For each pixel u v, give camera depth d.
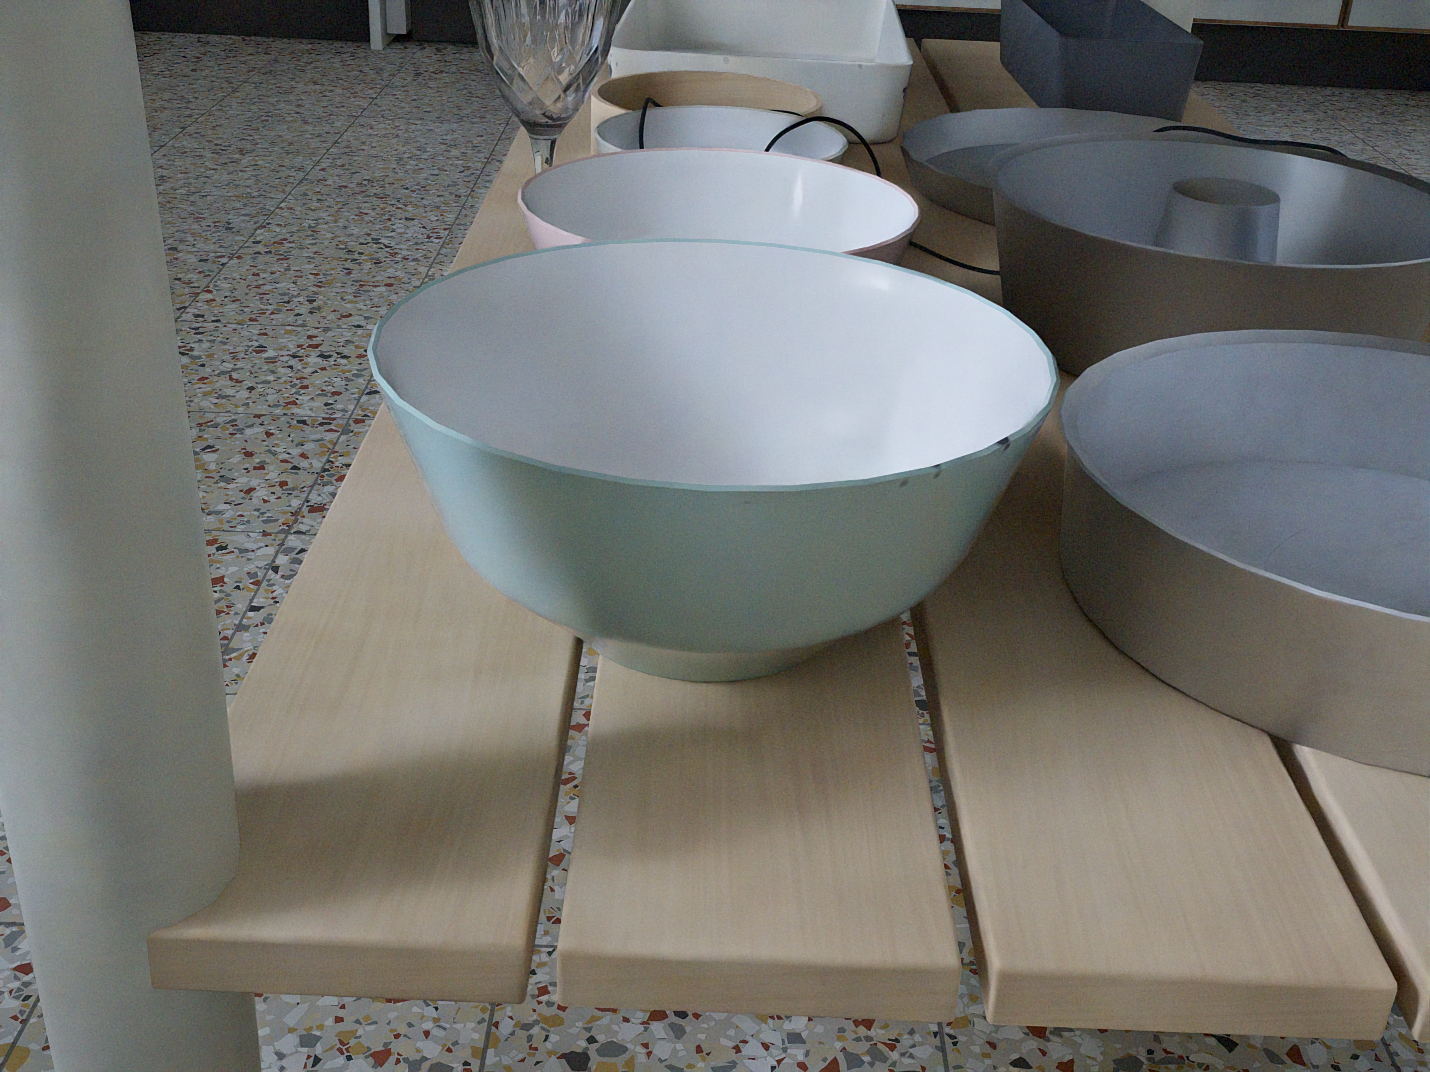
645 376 0.623
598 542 0.449
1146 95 1.232
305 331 1.464
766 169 0.804
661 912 0.429
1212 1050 0.722
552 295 0.604
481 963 0.417
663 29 1.453
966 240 0.979
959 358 0.578
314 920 0.420
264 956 0.416
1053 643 0.561
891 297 0.602
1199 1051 0.721
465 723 0.503
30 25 0.317
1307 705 0.501
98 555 0.366
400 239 1.716
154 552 0.375
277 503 1.158
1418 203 0.832
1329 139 2.314
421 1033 0.711
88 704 0.379
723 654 0.485
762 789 0.479
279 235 1.710
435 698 0.514
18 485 0.355
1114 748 0.506
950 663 0.546
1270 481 0.681
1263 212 0.786
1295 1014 0.421
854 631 0.489
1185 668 0.528
